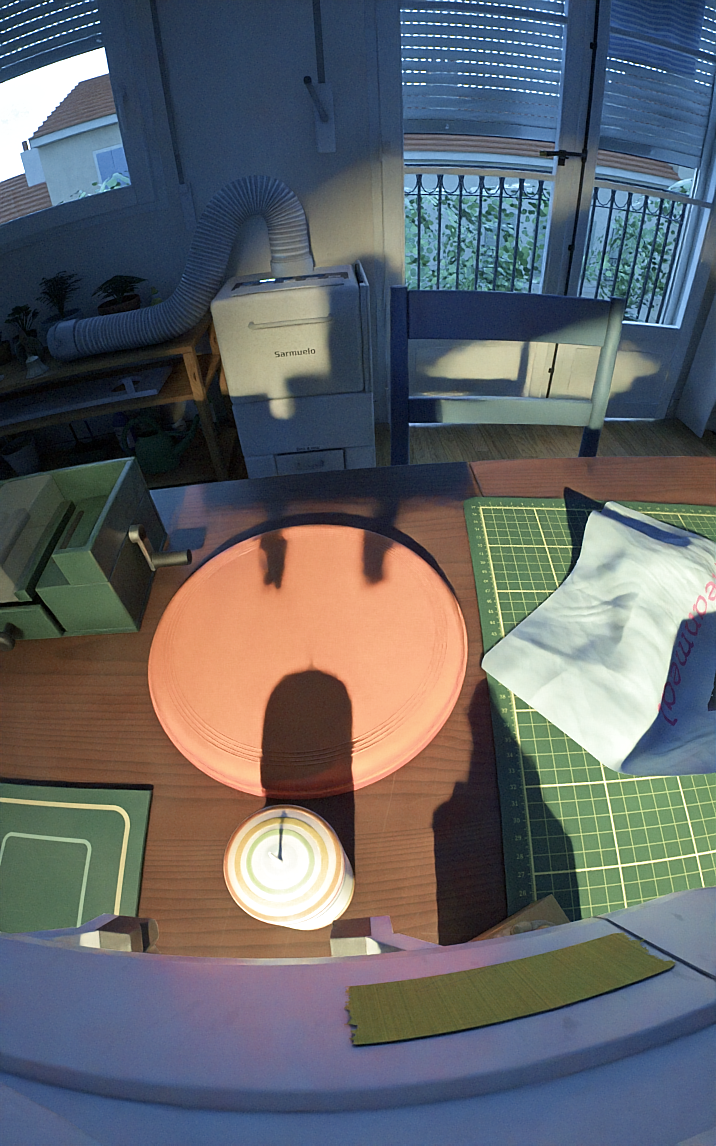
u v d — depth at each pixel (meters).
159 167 1.163
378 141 1.149
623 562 0.320
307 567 0.355
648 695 0.266
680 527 0.395
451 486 0.447
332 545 0.371
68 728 0.287
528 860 0.224
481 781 0.259
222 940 0.203
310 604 0.330
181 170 1.162
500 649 0.314
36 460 1.749
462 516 0.417
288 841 0.174
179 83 0.978
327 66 0.995
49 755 0.273
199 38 0.883
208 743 0.263
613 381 1.833
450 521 0.413
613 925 0.059
